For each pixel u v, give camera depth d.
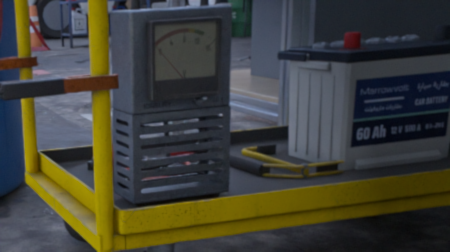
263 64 2.092
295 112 1.381
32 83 0.909
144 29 1.032
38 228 1.587
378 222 1.513
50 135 2.714
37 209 1.737
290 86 1.385
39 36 7.487
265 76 2.088
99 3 0.913
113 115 1.129
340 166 1.280
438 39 1.288
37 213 1.705
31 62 1.342
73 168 1.398
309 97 1.333
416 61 1.260
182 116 1.085
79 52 7.299
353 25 1.848
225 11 1.064
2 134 1.776
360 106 1.252
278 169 1.309
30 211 1.724
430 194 1.136
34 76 5.030
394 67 1.251
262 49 2.089
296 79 1.364
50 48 7.865
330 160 1.300
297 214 1.079
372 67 1.238
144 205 1.112
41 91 0.915
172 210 1.008
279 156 1.414
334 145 1.285
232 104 1.887
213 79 1.070
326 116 1.295
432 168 1.261
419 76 1.270
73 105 3.481
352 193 1.084
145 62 1.045
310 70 1.320
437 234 1.428
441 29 1.282
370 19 1.855
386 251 1.347
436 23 1.899
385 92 1.259
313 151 1.345
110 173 0.978
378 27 1.866
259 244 1.417
